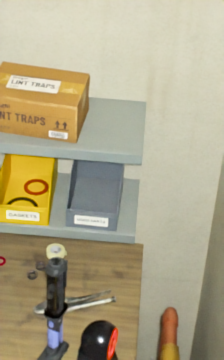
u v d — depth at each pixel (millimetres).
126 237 2236
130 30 2127
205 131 2303
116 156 2069
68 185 2385
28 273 2441
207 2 2064
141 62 2182
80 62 2196
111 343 2098
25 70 2138
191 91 2226
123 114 2200
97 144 2089
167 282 2680
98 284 2429
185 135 2316
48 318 2087
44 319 2313
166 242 2572
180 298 2721
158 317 2785
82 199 2332
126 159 2073
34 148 2072
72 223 2237
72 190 2310
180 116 2278
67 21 2124
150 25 2114
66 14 2112
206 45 2138
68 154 2076
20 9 2114
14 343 2242
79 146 2078
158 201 2472
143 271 2657
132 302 2380
